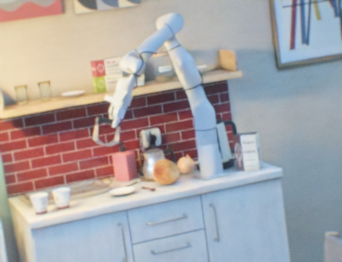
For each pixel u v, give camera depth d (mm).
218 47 4673
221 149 4409
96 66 4344
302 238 4940
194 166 4565
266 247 4301
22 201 4301
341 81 4914
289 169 4872
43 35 4386
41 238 3957
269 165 4366
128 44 4522
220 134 4409
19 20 4321
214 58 4672
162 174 4201
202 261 4206
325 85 4886
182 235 4162
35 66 4390
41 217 3951
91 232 4025
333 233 3113
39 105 4208
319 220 4961
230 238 4238
